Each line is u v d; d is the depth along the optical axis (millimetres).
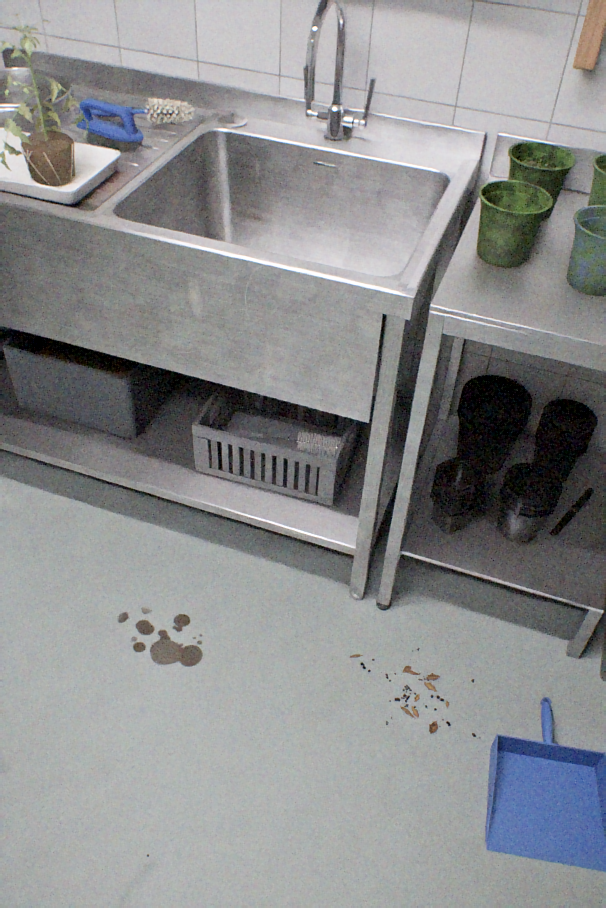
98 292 1527
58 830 1522
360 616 1916
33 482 2177
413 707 1748
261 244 1901
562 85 1556
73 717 1690
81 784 1588
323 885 1477
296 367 1486
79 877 1464
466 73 1600
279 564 2017
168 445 2023
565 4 1464
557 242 1497
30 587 1925
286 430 2070
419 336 2061
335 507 1899
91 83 1873
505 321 1295
